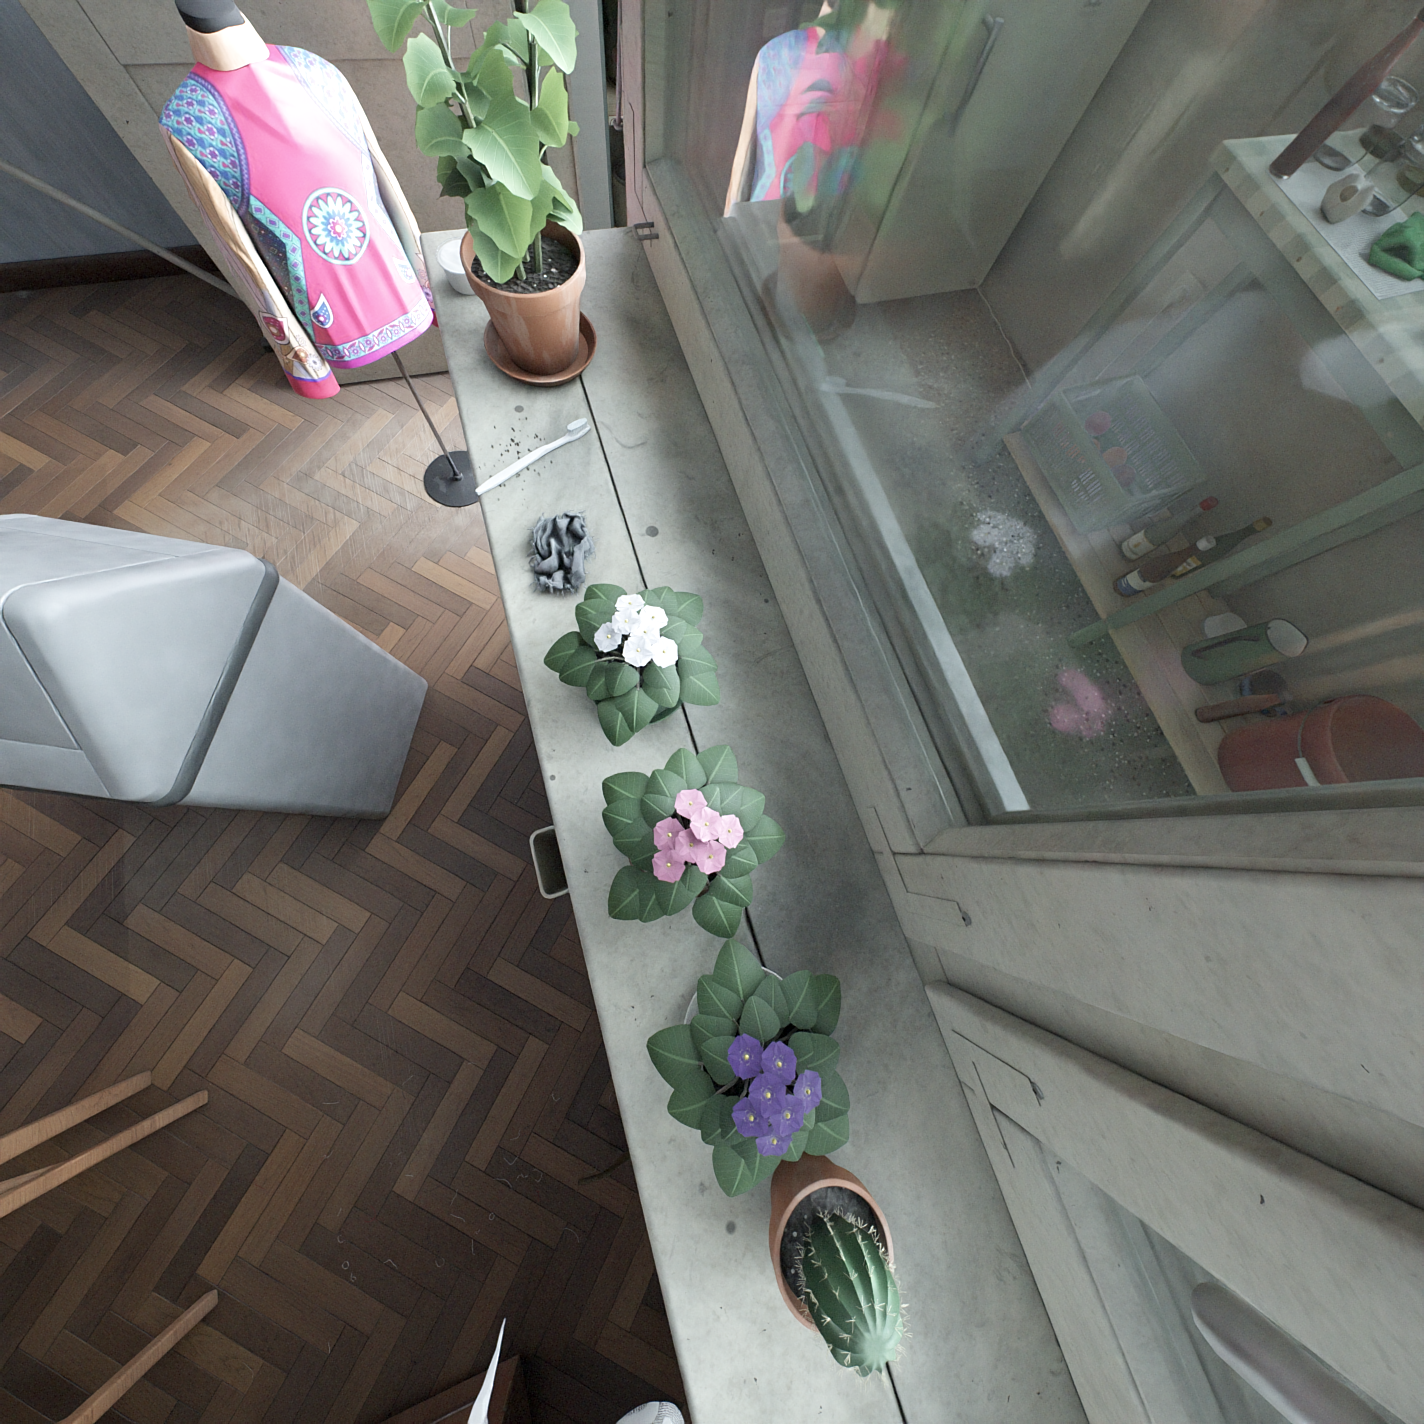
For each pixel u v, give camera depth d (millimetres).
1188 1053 229
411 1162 1093
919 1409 382
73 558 624
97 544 681
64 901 1160
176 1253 1016
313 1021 1145
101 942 1146
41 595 531
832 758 518
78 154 1393
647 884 384
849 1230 334
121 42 921
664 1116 417
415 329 1091
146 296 1643
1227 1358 168
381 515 1512
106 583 584
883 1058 446
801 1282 349
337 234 880
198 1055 1107
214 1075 1100
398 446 1584
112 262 1603
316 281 909
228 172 757
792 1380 379
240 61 701
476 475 569
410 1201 1076
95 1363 960
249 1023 1132
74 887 1170
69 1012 1104
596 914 455
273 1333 997
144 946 1152
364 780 1140
